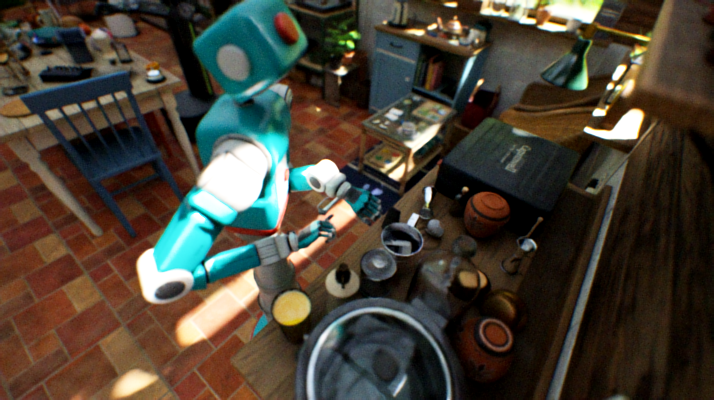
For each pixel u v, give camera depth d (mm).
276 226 721
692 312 349
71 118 1424
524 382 612
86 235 1866
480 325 559
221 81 466
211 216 495
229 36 414
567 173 905
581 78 984
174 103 1811
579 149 1508
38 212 1965
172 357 1424
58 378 1338
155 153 1736
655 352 368
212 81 3369
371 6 2876
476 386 602
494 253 832
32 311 1530
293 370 602
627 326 455
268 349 626
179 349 1451
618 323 483
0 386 1300
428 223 848
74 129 1381
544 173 895
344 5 2821
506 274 787
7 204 1995
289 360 614
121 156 1703
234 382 1369
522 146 989
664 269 454
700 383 285
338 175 724
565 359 582
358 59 3055
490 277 778
